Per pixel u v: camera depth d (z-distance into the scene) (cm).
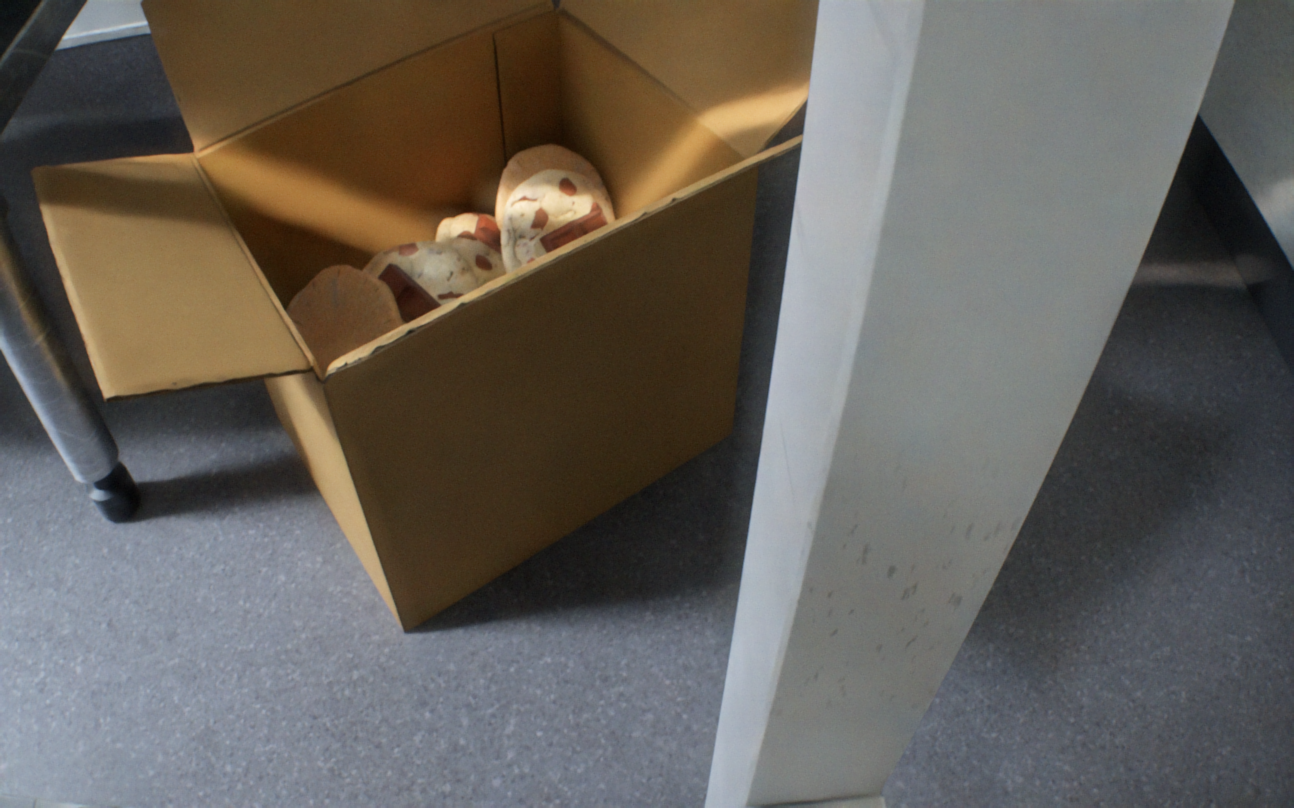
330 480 60.0
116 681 60.0
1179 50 12.7
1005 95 13.3
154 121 97.6
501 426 56.3
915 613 23.8
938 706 60.3
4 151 95.9
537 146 68.6
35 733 57.2
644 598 65.0
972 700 60.5
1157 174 14.4
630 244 53.4
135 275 45.7
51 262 84.5
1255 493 70.0
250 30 57.7
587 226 67.0
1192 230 88.6
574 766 58.0
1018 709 60.0
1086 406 75.1
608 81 64.5
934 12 12.3
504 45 64.9
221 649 61.9
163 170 53.6
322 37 59.4
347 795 56.4
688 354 63.3
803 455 21.0
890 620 24.0
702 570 66.3
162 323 43.8
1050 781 57.0
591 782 57.4
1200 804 55.4
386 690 60.7
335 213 65.5
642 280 55.9
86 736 57.5
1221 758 57.2
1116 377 76.9
